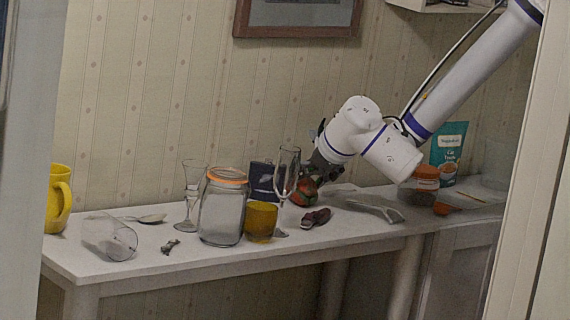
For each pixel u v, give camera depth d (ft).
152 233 9.986
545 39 6.406
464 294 12.006
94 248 9.482
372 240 10.821
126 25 10.023
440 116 10.740
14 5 3.658
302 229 10.628
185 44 10.460
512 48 10.509
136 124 10.380
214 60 10.709
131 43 10.107
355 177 12.264
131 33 10.078
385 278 11.969
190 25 10.434
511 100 13.485
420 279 11.645
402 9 11.994
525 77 13.526
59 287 10.361
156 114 10.482
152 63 10.300
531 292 6.537
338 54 11.626
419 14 12.165
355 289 12.271
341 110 10.491
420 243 11.380
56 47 4.069
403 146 10.461
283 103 11.366
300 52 11.315
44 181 4.194
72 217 10.053
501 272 6.717
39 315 10.312
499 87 13.287
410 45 12.213
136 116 10.356
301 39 11.276
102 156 10.253
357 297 12.258
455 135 12.623
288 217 10.873
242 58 10.901
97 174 10.274
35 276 4.284
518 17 10.374
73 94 9.894
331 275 12.073
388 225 11.074
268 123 11.321
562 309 6.075
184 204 10.785
